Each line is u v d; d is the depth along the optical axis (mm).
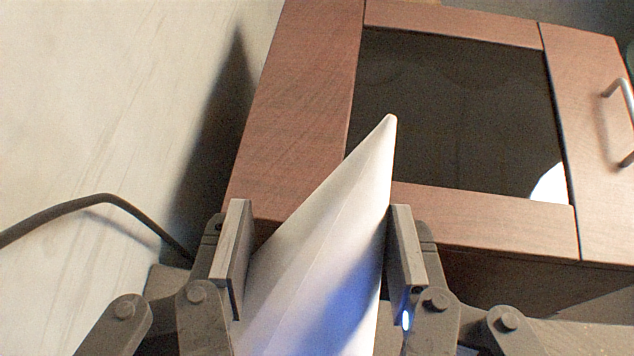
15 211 218
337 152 395
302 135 405
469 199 369
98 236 312
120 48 305
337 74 443
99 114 293
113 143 318
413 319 97
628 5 996
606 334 361
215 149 569
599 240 346
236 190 378
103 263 322
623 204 362
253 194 375
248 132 408
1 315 210
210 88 517
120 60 309
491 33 474
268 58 457
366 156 130
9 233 165
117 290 349
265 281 127
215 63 520
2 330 211
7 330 216
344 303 125
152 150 387
